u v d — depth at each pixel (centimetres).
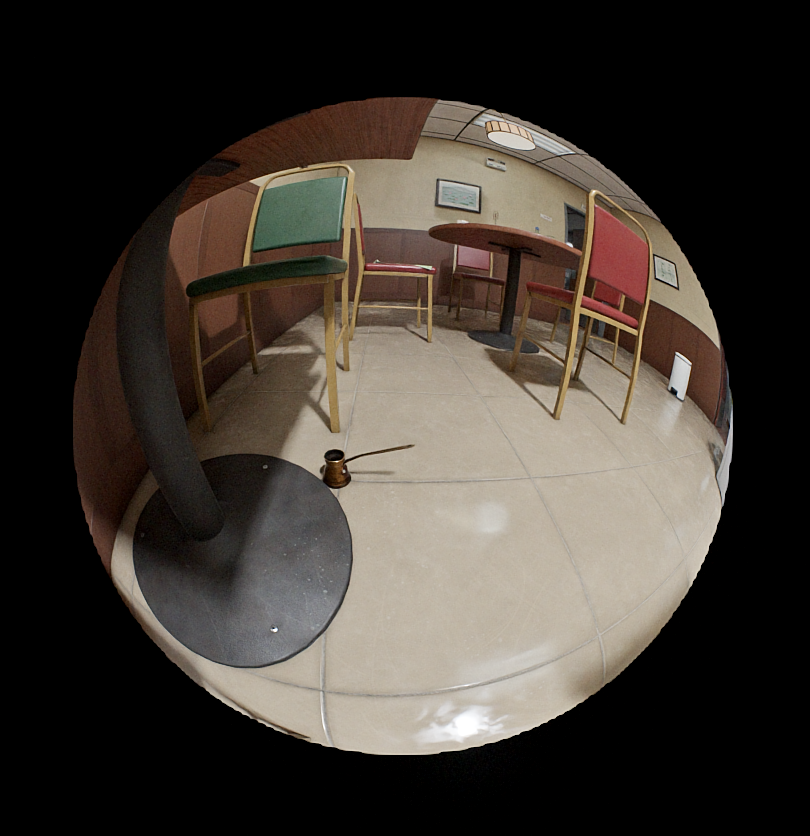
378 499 55.4
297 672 23.1
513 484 60.8
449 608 35.6
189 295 48.3
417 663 27.2
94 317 13.8
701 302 89.8
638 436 83.9
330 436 73.0
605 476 63.0
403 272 138.2
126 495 38.1
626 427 89.6
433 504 55.0
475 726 14.5
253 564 35.9
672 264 129.7
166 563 29.5
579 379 133.3
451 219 268.4
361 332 173.5
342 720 16.1
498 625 32.2
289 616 30.3
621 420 92.1
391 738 13.0
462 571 41.6
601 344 278.9
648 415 104.3
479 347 161.1
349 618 33.2
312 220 75.3
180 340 64.8
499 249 170.9
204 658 17.8
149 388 21.0
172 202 9.5
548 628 30.0
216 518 35.8
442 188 241.1
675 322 180.5
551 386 117.4
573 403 103.5
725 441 95.0
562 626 29.6
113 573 16.3
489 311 334.2
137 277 12.9
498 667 25.3
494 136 88.8
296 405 86.4
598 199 209.0
